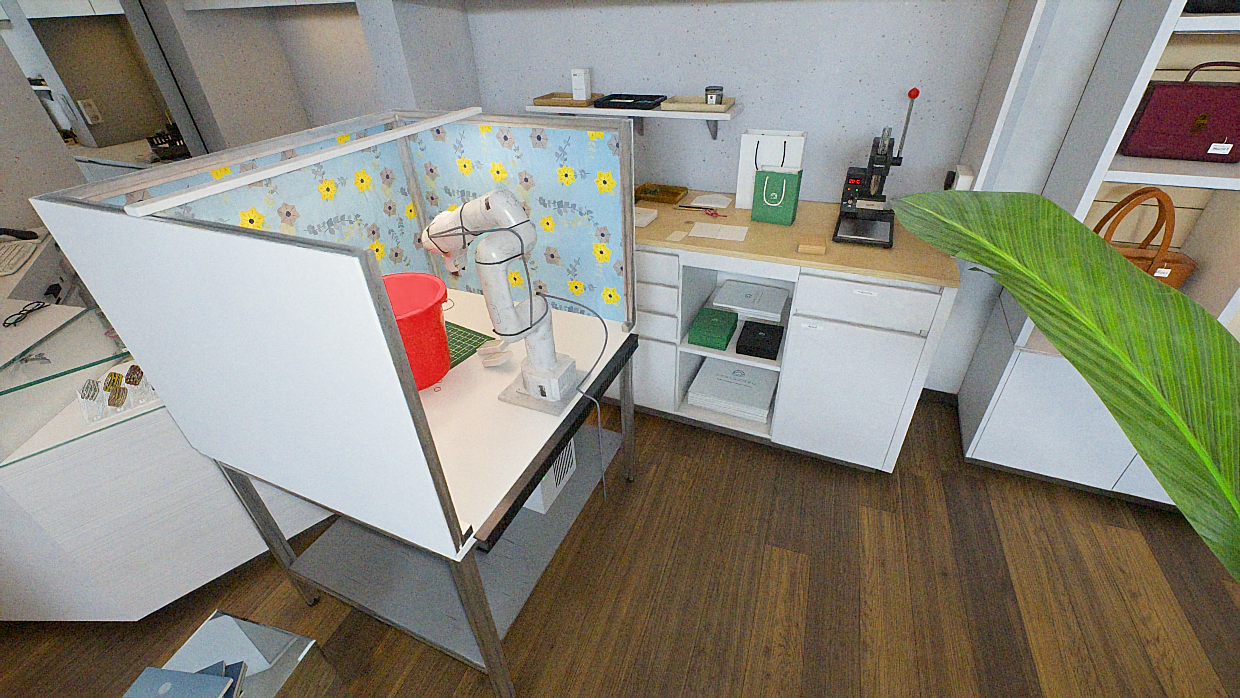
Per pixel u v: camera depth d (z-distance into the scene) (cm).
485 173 174.5
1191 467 36.7
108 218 93.1
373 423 92.9
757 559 189.0
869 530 197.4
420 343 145.2
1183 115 153.4
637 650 164.2
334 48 293.5
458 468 128.8
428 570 164.2
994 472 218.4
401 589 159.2
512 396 149.1
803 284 185.2
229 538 180.5
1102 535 192.0
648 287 212.5
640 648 164.7
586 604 177.3
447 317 191.2
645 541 196.9
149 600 171.0
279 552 163.3
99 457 146.9
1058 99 181.1
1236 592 172.6
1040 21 173.0
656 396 241.8
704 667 159.4
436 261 204.1
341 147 122.1
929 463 223.8
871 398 197.4
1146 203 184.6
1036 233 48.3
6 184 219.1
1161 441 36.1
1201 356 42.2
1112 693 149.6
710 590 179.9
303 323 85.1
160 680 115.5
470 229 130.1
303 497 129.5
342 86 305.0
